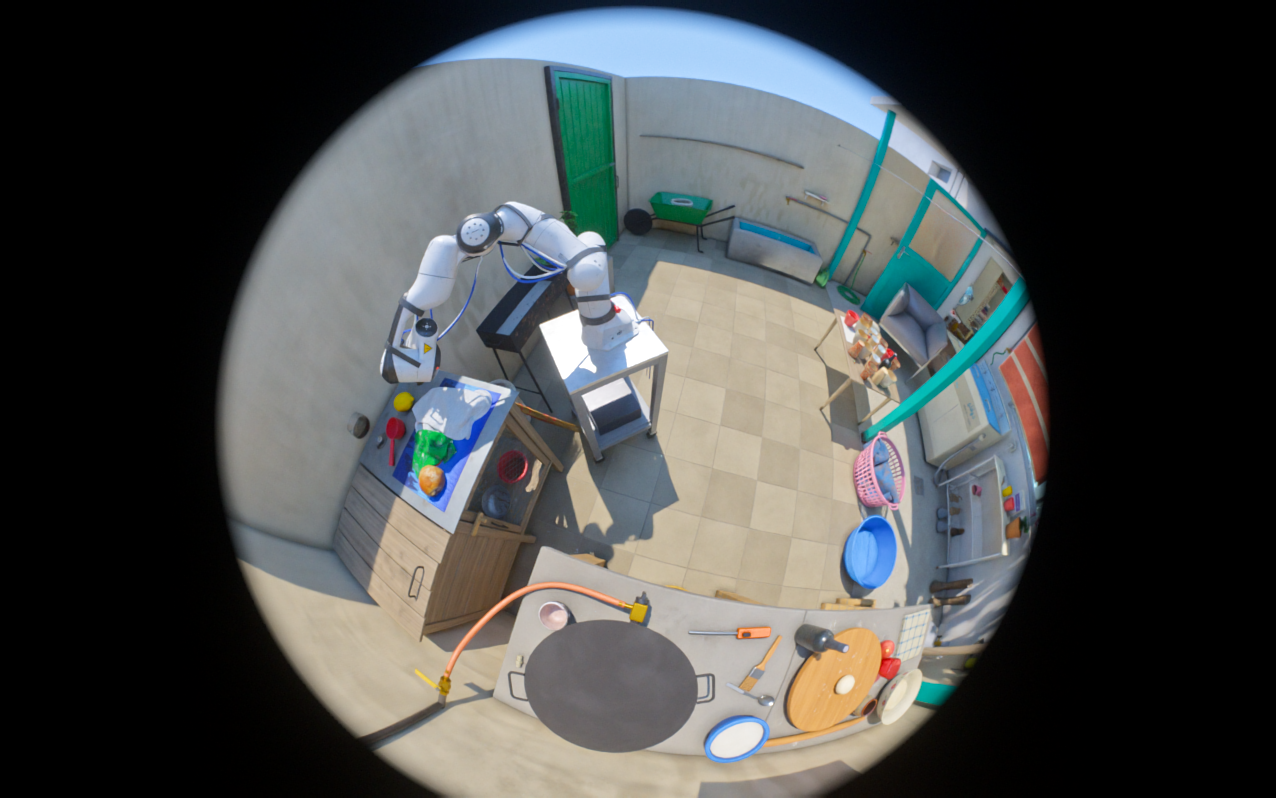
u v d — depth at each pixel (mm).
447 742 185
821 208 1897
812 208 1955
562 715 348
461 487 710
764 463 1564
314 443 517
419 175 537
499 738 281
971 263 836
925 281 1491
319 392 516
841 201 1687
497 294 1394
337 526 624
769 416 1710
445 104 356
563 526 1418
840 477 1495
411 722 174
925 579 1035
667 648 450
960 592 728
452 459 749
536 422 1709
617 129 1656
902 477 1233
